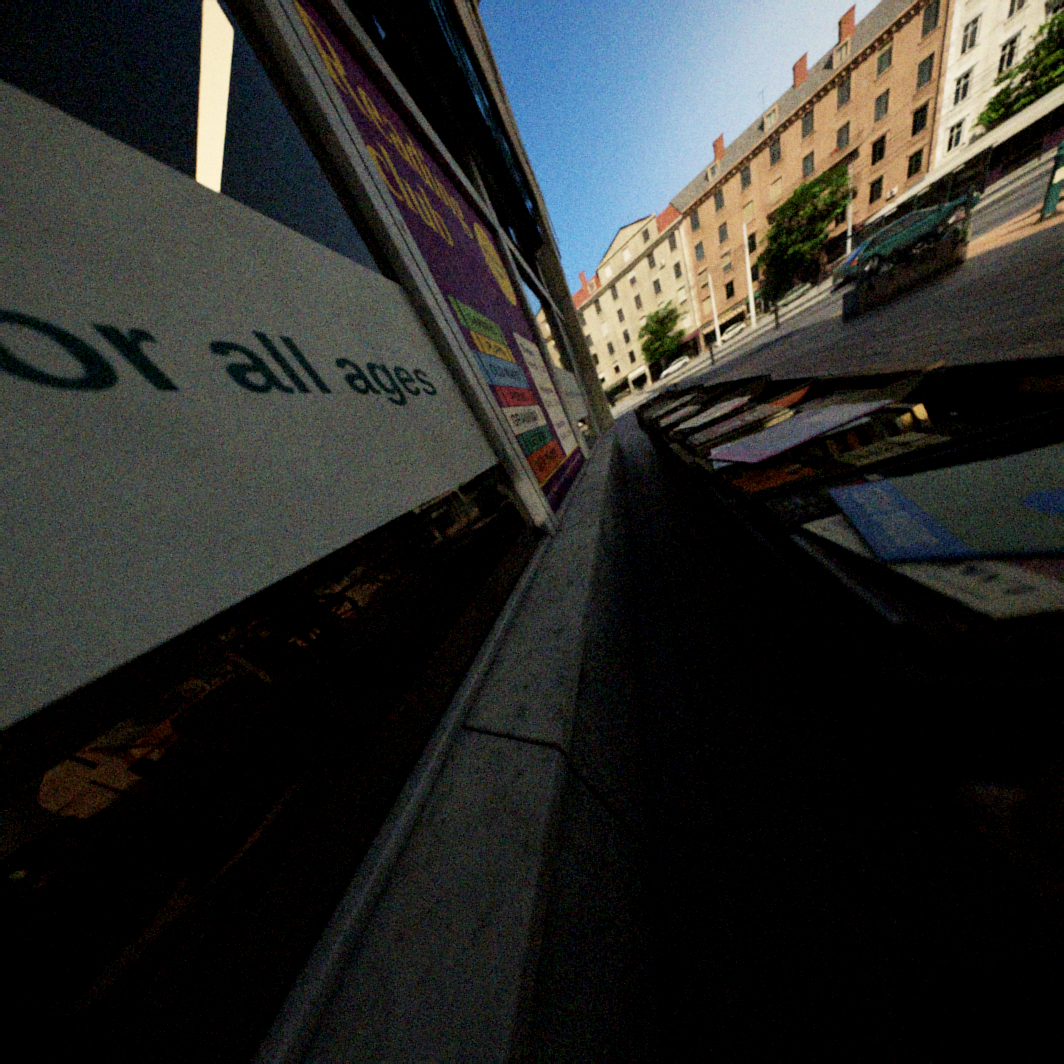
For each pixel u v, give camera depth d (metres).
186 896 0.477
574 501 1.474
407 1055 0.212
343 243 2.648
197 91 1.235
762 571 0.468
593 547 0.843
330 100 0.629
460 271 1.141
